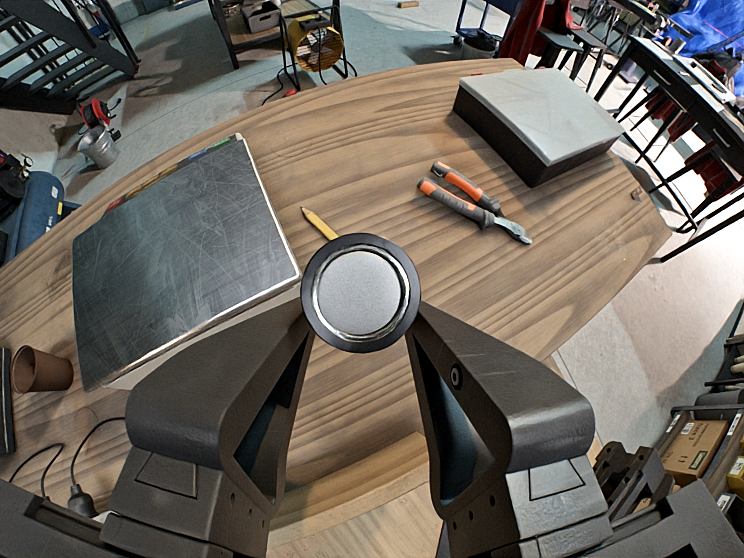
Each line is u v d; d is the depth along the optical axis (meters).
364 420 0.328
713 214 1.376
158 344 0.233
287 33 1.418
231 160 0.307
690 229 1.617
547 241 0.425
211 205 0.285
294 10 2.056
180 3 2.700
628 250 0.436
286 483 0.295
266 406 0.077
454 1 2.862
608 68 2.613
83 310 0.235
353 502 0.187
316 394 0.335
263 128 0.474
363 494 0.191
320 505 0.201
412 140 0.476
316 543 0.320
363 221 0.414
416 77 0.552
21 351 0.238
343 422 0.326
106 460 0.271
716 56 1.645
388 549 0.323
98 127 1.412
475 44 1.884
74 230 0.388
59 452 0.245
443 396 0.084
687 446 0.904
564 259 0.416
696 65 0.942
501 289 0.392
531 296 0.392
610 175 0.501
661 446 1.021
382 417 0.330
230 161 0.307
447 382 0.069
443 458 0.071
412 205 0.428
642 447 0.103
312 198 0.424
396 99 0.516
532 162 0.419
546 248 0.420
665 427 1.161
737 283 1.584
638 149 1.584
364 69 1.967
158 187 0.292
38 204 1.005
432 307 0.096
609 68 2.601
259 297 0.257
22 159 1.209
